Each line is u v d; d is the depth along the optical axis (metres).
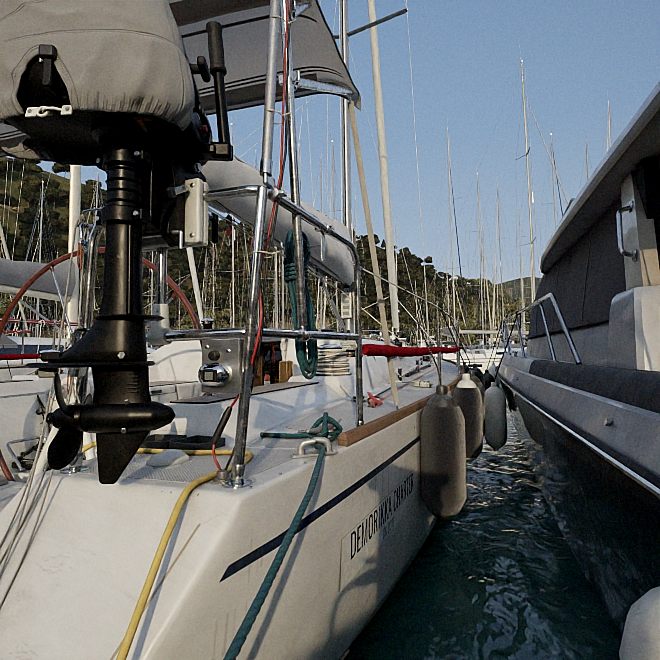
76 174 9.095
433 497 2.151
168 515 0.941
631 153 2.410
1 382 3.087
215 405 1.575
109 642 0.802
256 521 0.963
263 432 1.546
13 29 0.879
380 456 1.684
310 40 1.648
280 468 1.143
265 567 0.991
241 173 3.574
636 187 2.556
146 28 0.885
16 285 7.771
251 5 1.505
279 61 1.796
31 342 6.924
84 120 0.952
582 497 2.059
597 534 1.909
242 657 0.941
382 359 3.716
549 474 2.937
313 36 1.616
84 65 0.852
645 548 1.351
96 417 0.931
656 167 2.446
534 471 4.055
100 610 0.844
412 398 2.734
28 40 0.866
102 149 0.982
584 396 2.046
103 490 1.027
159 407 0.960
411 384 3.734
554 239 4.241
